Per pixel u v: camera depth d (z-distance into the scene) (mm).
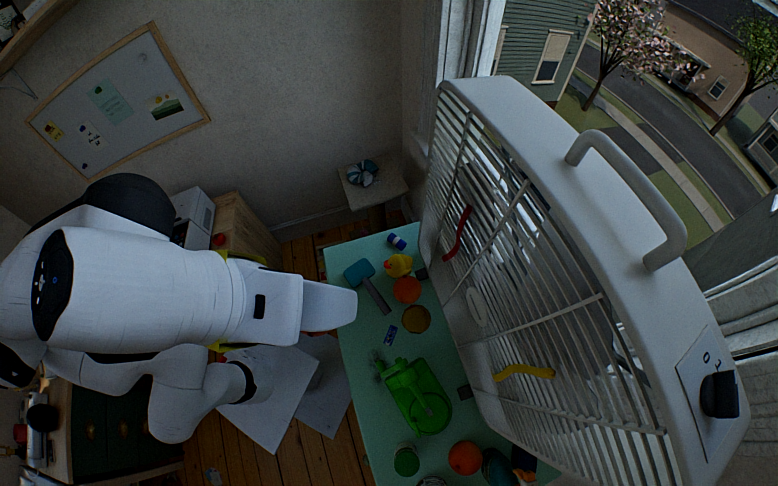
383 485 406
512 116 219
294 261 1528
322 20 649
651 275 121
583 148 161
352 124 1044
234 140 907
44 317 57
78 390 480
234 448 925
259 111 847
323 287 235
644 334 102
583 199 160
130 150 714
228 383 464
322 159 1159
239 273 190
